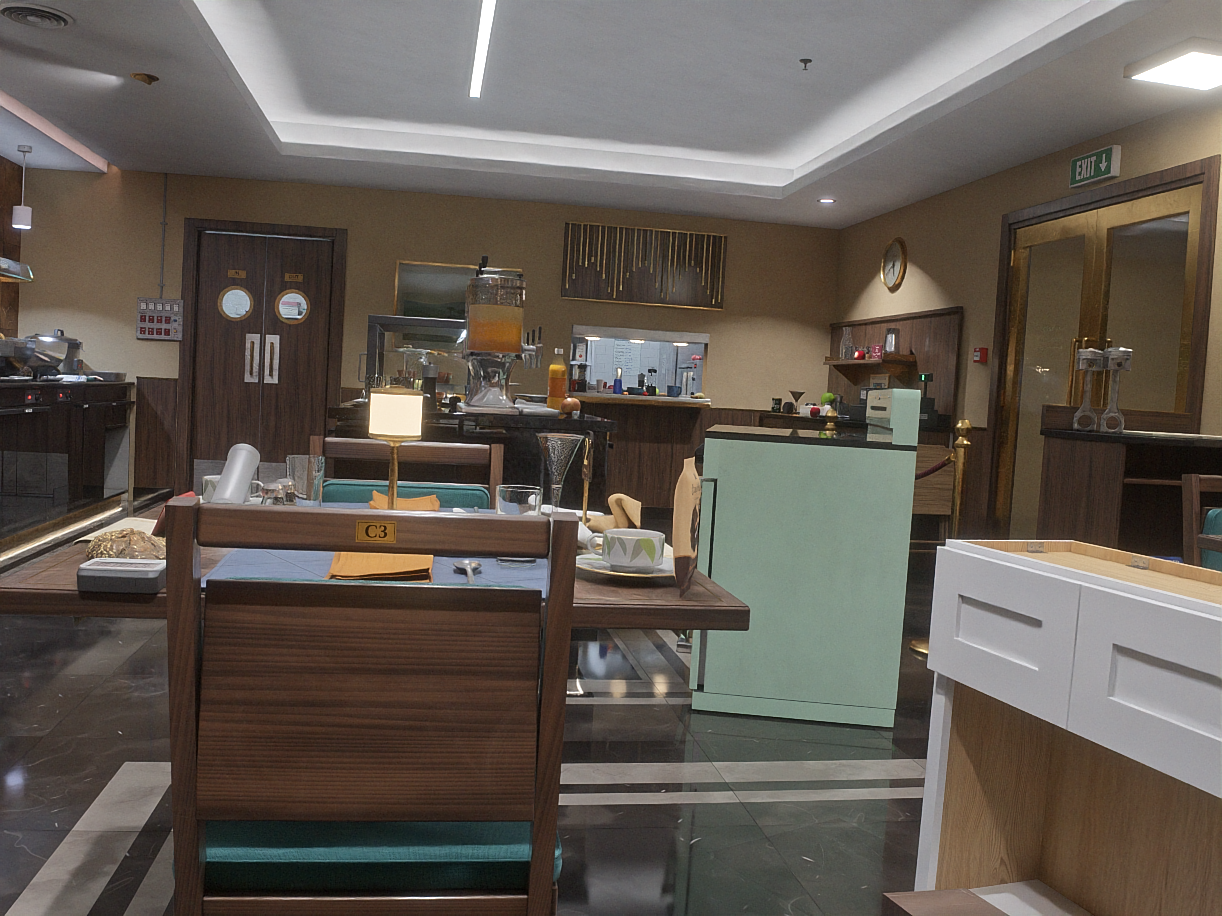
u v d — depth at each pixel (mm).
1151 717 1464
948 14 4259
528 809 1106
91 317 7475
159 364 7584
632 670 3772
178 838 1083
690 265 8198
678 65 5185
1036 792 2078
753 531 3258
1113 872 1909
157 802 2361
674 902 2049
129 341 7535
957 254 6477
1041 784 2081
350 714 1083
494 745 1105
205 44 4441
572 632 3742
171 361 7597
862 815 2540
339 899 1136
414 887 1164
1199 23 3520
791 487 3234
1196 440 3456
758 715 3314
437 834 1213
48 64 4815
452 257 7894
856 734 3171
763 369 8385
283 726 1071
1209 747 1367
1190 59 3751
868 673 3234
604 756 2863
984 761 2028
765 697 3284
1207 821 1718
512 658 1114
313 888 1148
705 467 3268
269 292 7720
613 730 3089
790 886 2143
